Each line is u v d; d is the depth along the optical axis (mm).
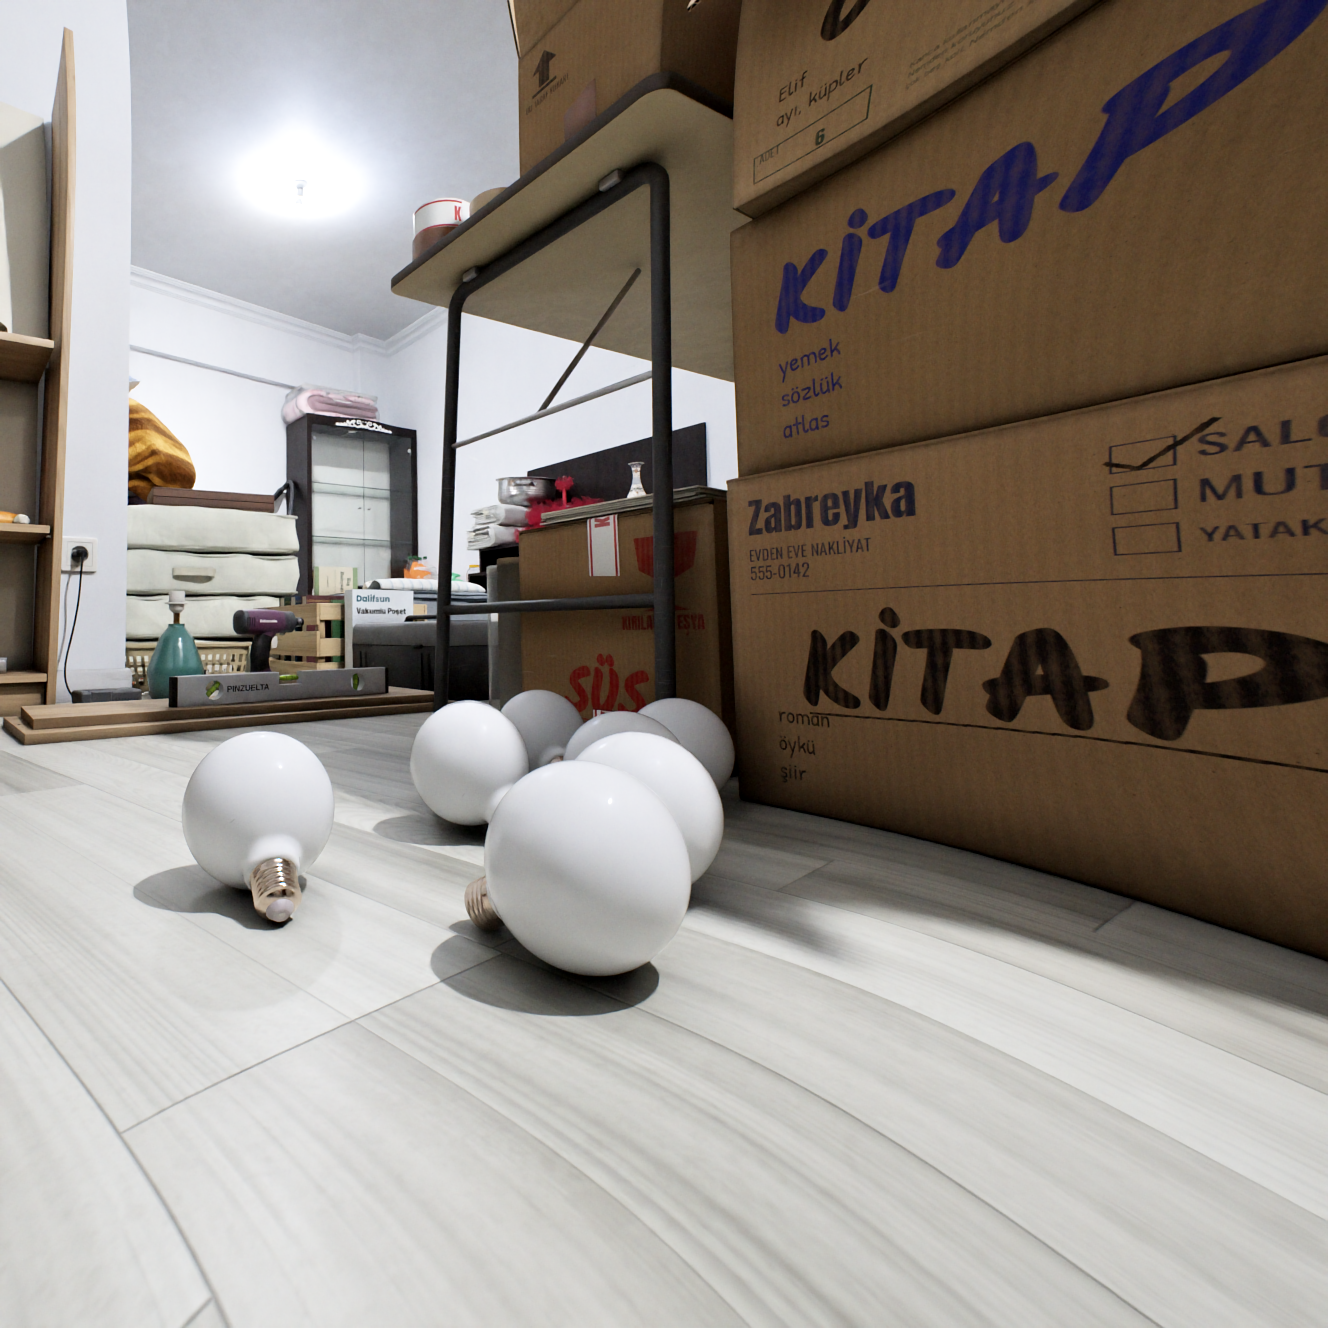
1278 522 475
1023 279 559
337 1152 235
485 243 1086
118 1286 203
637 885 315
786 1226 222
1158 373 512
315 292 5406
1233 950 465
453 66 3271
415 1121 248
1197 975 424
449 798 562
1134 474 503
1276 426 479
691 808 419
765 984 342
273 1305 194
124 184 1935
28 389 1755
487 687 1712
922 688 577
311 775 456
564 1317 193
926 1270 223
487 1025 305
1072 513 518
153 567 2384
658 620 821
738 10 877
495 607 1063
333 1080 269
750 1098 265
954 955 389
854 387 641
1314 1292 263
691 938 389
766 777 678
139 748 1048
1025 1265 235
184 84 3368
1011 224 569
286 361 5888
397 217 4441
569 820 328
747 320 731
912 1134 264
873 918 423
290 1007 321
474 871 499
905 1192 242
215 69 3282
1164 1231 261
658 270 860
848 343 647
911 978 360
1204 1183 285
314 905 440
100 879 490
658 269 860
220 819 431
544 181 938
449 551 1182
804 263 684
